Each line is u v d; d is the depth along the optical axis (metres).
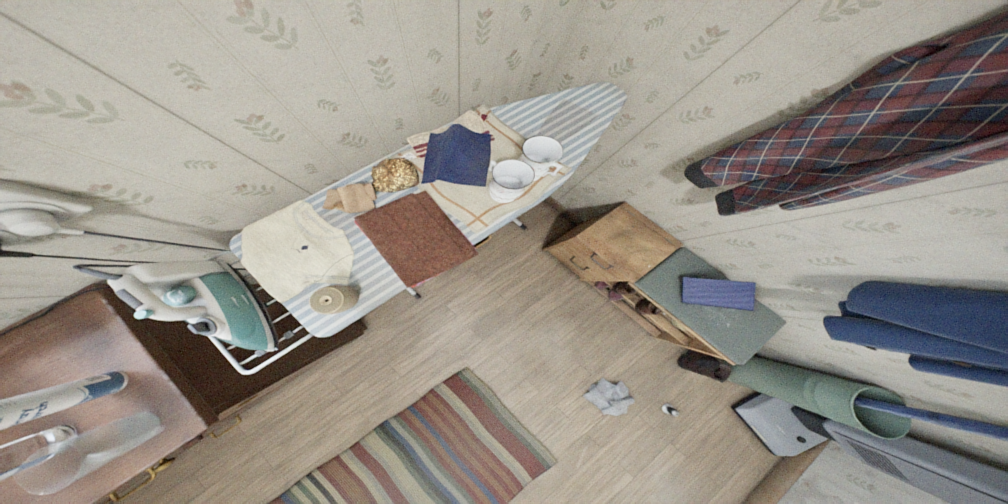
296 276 0.493
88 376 0.446
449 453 1.144
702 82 0.573
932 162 0.373
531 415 1.201
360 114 0.524
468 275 1.366
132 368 0.451
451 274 1.364
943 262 0.531
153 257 0.537
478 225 0.546
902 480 0.892
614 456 1.170
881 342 0.597
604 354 1.285
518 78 0.745
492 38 0.552
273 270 0.495
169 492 1.075
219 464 1.107
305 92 0.419
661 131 0.723
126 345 0.461
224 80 0.342
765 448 1.201
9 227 0.300
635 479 1.149
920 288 0.553
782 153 0.516
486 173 0.574
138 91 0.302
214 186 0.473
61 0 0.224
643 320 1.284
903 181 0.431
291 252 0.502
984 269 0.498
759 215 0.717
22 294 0.440
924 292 0.544
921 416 0.782
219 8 0.282
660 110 0.681
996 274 0.492
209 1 0.273
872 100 0.390
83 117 0.295
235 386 0.540
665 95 0.645
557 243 1.193
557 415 1.205
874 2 0.367
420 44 0.464
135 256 0.508
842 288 0.716
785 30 0.440
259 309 0.485
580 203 1.287
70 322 0.467
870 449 0.922
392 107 0.558
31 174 0.312
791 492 1.091
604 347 1.294
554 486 1.131
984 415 0.719
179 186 0.434
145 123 0.333
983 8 0.322
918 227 0.516
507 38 0.578
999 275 0.491
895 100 0.376
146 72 0.293
